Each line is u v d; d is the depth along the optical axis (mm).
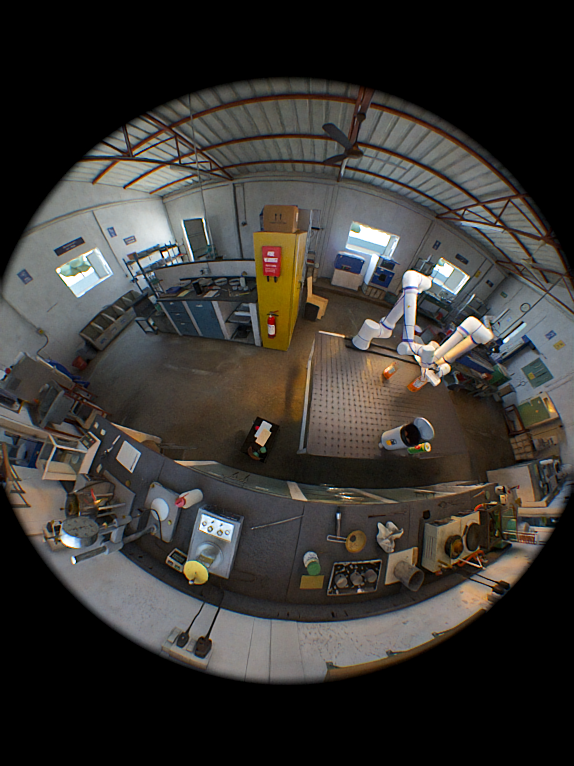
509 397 1858
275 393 1873
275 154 1183
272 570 395
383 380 1248
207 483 605
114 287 2132
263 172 1768
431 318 4012
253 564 405
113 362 1942
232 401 1765
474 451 1426
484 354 1833
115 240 1575
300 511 573
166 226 2697
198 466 863
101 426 637
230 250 3770
